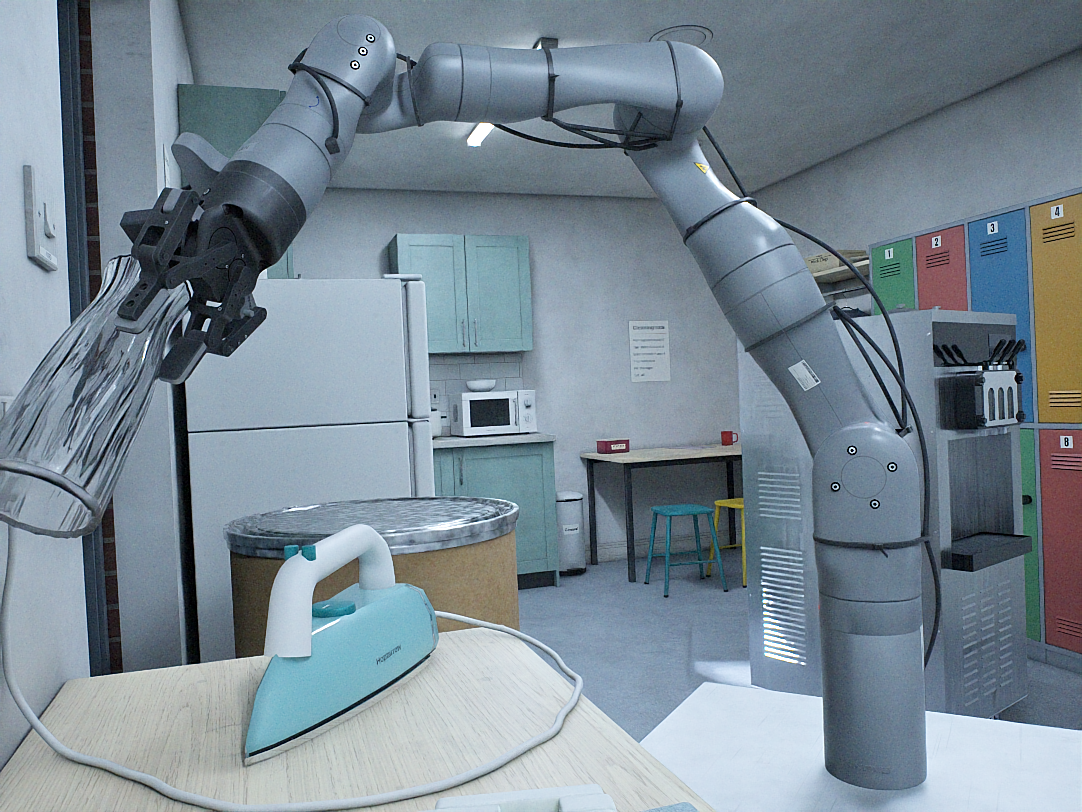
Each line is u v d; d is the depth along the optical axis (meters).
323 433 2.110
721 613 4.210
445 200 5.356
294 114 0.682
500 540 1.566
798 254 0.808
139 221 0.656
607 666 3.467
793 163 5.058
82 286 1.814
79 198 1.812
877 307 4.023
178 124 2.535
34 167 0.819
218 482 2.033
